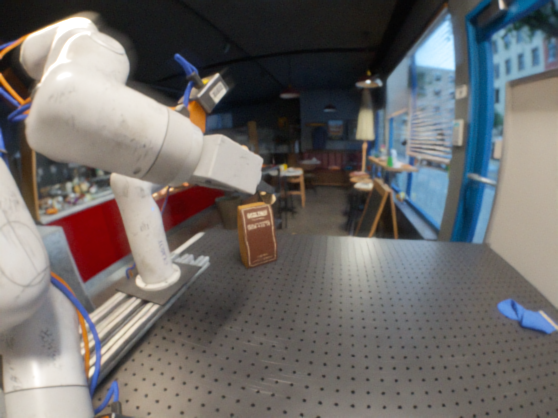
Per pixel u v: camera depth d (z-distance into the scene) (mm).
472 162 1075
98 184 2643
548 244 387
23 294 78
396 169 2144
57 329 122
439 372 288
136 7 1358
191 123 195
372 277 588
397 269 614
